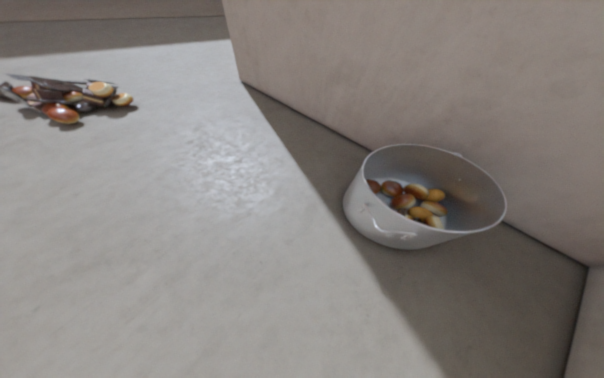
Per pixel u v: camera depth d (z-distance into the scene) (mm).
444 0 520
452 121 695
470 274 664
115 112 1059
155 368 452
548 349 547
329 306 565
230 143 983
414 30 601
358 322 546
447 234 495
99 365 447
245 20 1020
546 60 475
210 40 1964
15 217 645
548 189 641
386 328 543
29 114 983
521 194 702
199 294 554
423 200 805
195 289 561
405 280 632
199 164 872
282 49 985
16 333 468
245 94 1320
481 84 581
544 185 641
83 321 493
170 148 921
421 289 618
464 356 519
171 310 524
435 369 497
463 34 538
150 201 730
